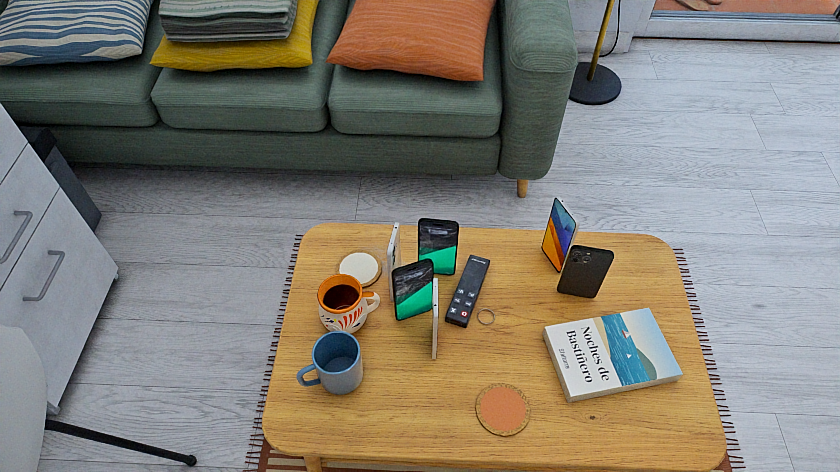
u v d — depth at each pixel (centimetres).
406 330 111.3
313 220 183.5
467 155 170.0
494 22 176.8
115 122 163.5
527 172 172.4
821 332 159.5
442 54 148.0
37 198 131.9
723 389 149.3
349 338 100.9
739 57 236.5
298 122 160.5
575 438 98.7
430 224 107.8
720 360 154.3
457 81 157.4
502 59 168.0
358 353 97.8
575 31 231.1
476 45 151.0
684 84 225.8
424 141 166.5
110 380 150.5
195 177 194.8
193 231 180.7
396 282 102.7
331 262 121.1
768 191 191.4
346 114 157.5
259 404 146.6
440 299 115.6
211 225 182.2
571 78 148.3
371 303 115.0
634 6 222.7
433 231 109.2
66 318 143.9
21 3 158.2
